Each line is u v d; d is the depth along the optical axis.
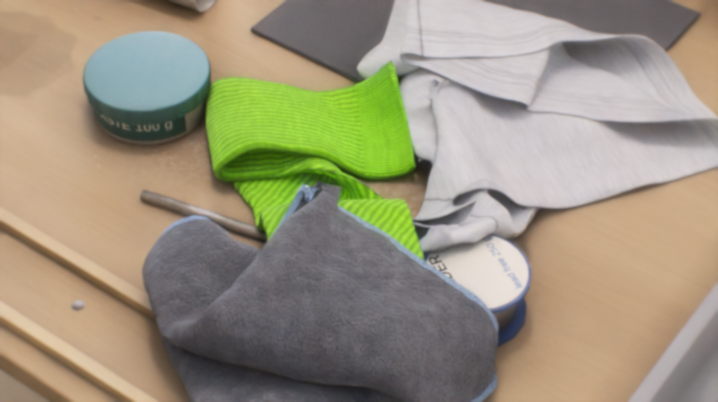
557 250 0.838
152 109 0.875
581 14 0.992
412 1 0.916
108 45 0.919
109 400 0.758
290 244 0.753
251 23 0.990
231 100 0.896
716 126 0.896
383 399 0.747
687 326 0.758
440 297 0.757
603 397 0.761
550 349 0.784
